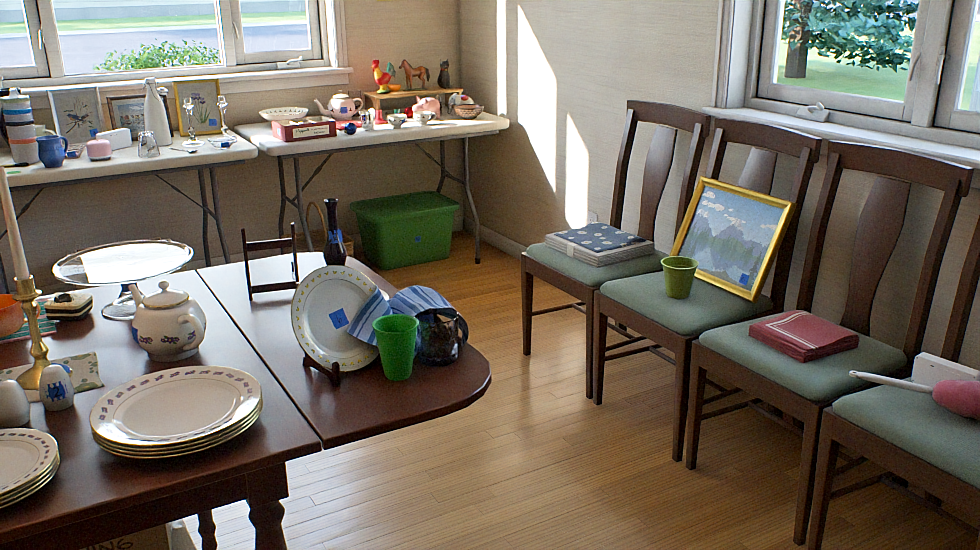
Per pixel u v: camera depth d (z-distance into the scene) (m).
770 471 2.609
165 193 4.102
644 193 3.238
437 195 4.576
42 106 3.724
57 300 1.823
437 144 4.755
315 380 1.567
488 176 4.631
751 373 2.306
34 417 1.449
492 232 4.688
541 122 4.079
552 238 3.163
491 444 2.773
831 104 2.775
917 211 2.452
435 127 4.032
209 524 2.235
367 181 4.609
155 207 4.098
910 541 2.290
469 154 4.776
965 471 1.810
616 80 3.531
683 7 3.120
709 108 3.042
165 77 4.030
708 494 2.501
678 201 3.333
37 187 3.273
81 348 1.709
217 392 1.466
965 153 2.302
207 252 4.189
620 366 3.294
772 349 2.340
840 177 2.530
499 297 3.984
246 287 2.022
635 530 2.347
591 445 2.760
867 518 2.386
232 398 1.445
